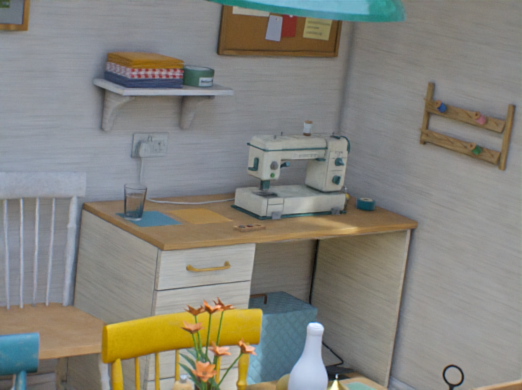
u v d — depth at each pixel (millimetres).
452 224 4923
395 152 5141
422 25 4996
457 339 4931
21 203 4448
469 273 4868
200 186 5033
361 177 5299
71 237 4534
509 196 4702
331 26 5214
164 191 4937
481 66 4775
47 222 4663
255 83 5069
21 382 2967
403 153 5107
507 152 4692
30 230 4629
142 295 4427
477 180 4816
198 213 4738
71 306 4550
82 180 4533
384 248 5141
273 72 5109
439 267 4986
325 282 5423
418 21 5011
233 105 5032
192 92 4653
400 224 4958
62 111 4588
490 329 4801
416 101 5039
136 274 4450
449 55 4895
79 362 4771
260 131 5143
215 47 4913
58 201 4669
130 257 4474
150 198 4866
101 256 4619
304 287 5493
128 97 4553
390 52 5136
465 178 4862
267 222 4735
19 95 4472
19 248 4461
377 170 5225
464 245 4881
